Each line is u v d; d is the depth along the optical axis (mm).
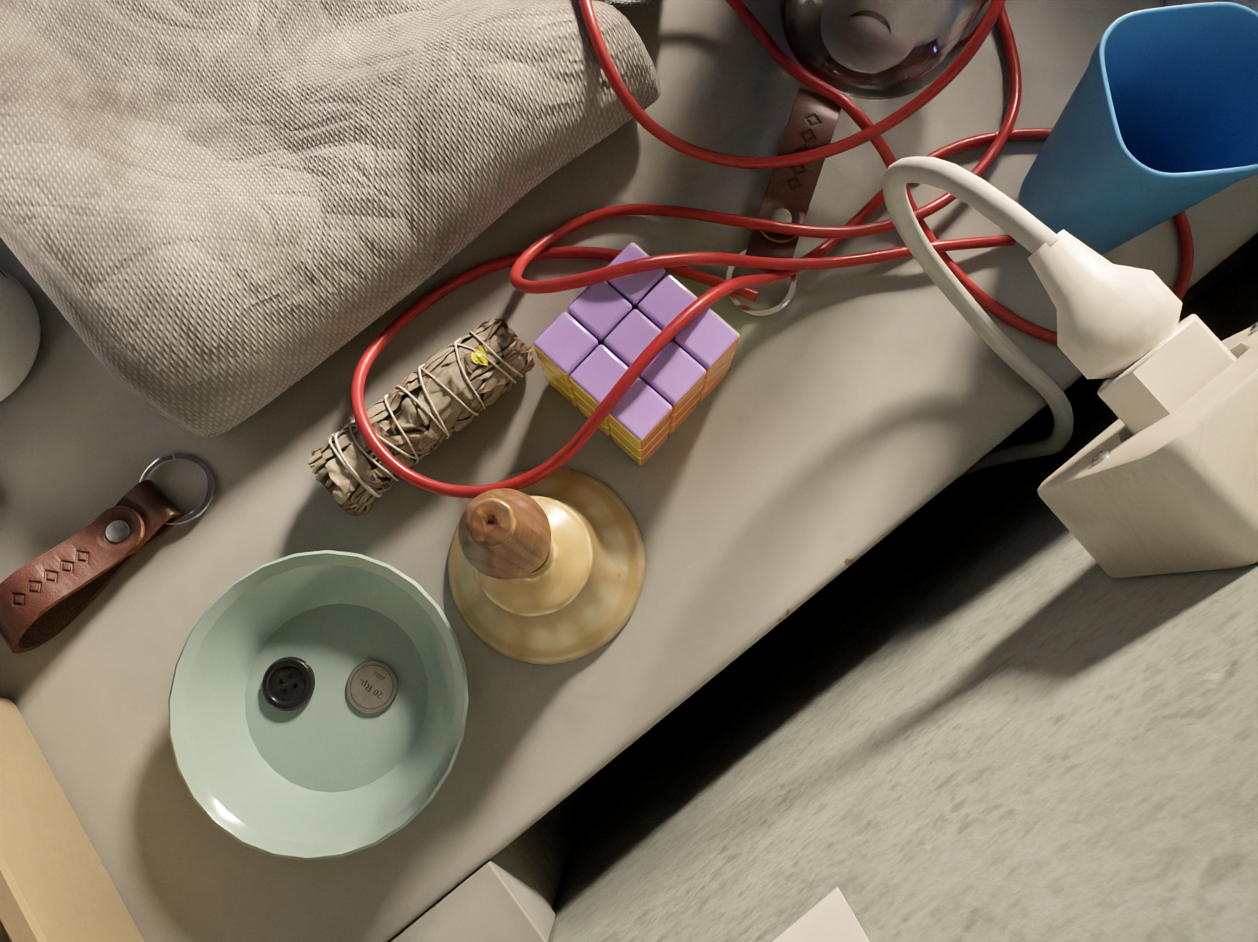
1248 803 141
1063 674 240
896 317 417
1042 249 261
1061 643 262
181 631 395
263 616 384
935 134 432
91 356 416
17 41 406
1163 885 138
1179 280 415
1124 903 141
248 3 425
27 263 369
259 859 379
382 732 383
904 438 407
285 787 377
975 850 189
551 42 383
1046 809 183
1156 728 181
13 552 401
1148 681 201
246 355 372
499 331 388
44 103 391
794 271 405
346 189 377
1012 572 377
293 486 405
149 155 397
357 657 388
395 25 417
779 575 397
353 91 386
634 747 773
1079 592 291
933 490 404
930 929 174
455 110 375
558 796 383
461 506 403
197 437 409
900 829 226
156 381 366
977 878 179
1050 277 260
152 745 387
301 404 411
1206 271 421
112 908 364
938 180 281
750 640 393
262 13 423
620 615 387
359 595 388
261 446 408
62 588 375
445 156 376
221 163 400
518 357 391
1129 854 151
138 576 399
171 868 378
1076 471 263
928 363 413
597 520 378
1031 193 403
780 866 263
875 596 575
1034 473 560
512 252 423
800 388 411
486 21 386
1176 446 217
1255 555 214
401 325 408
